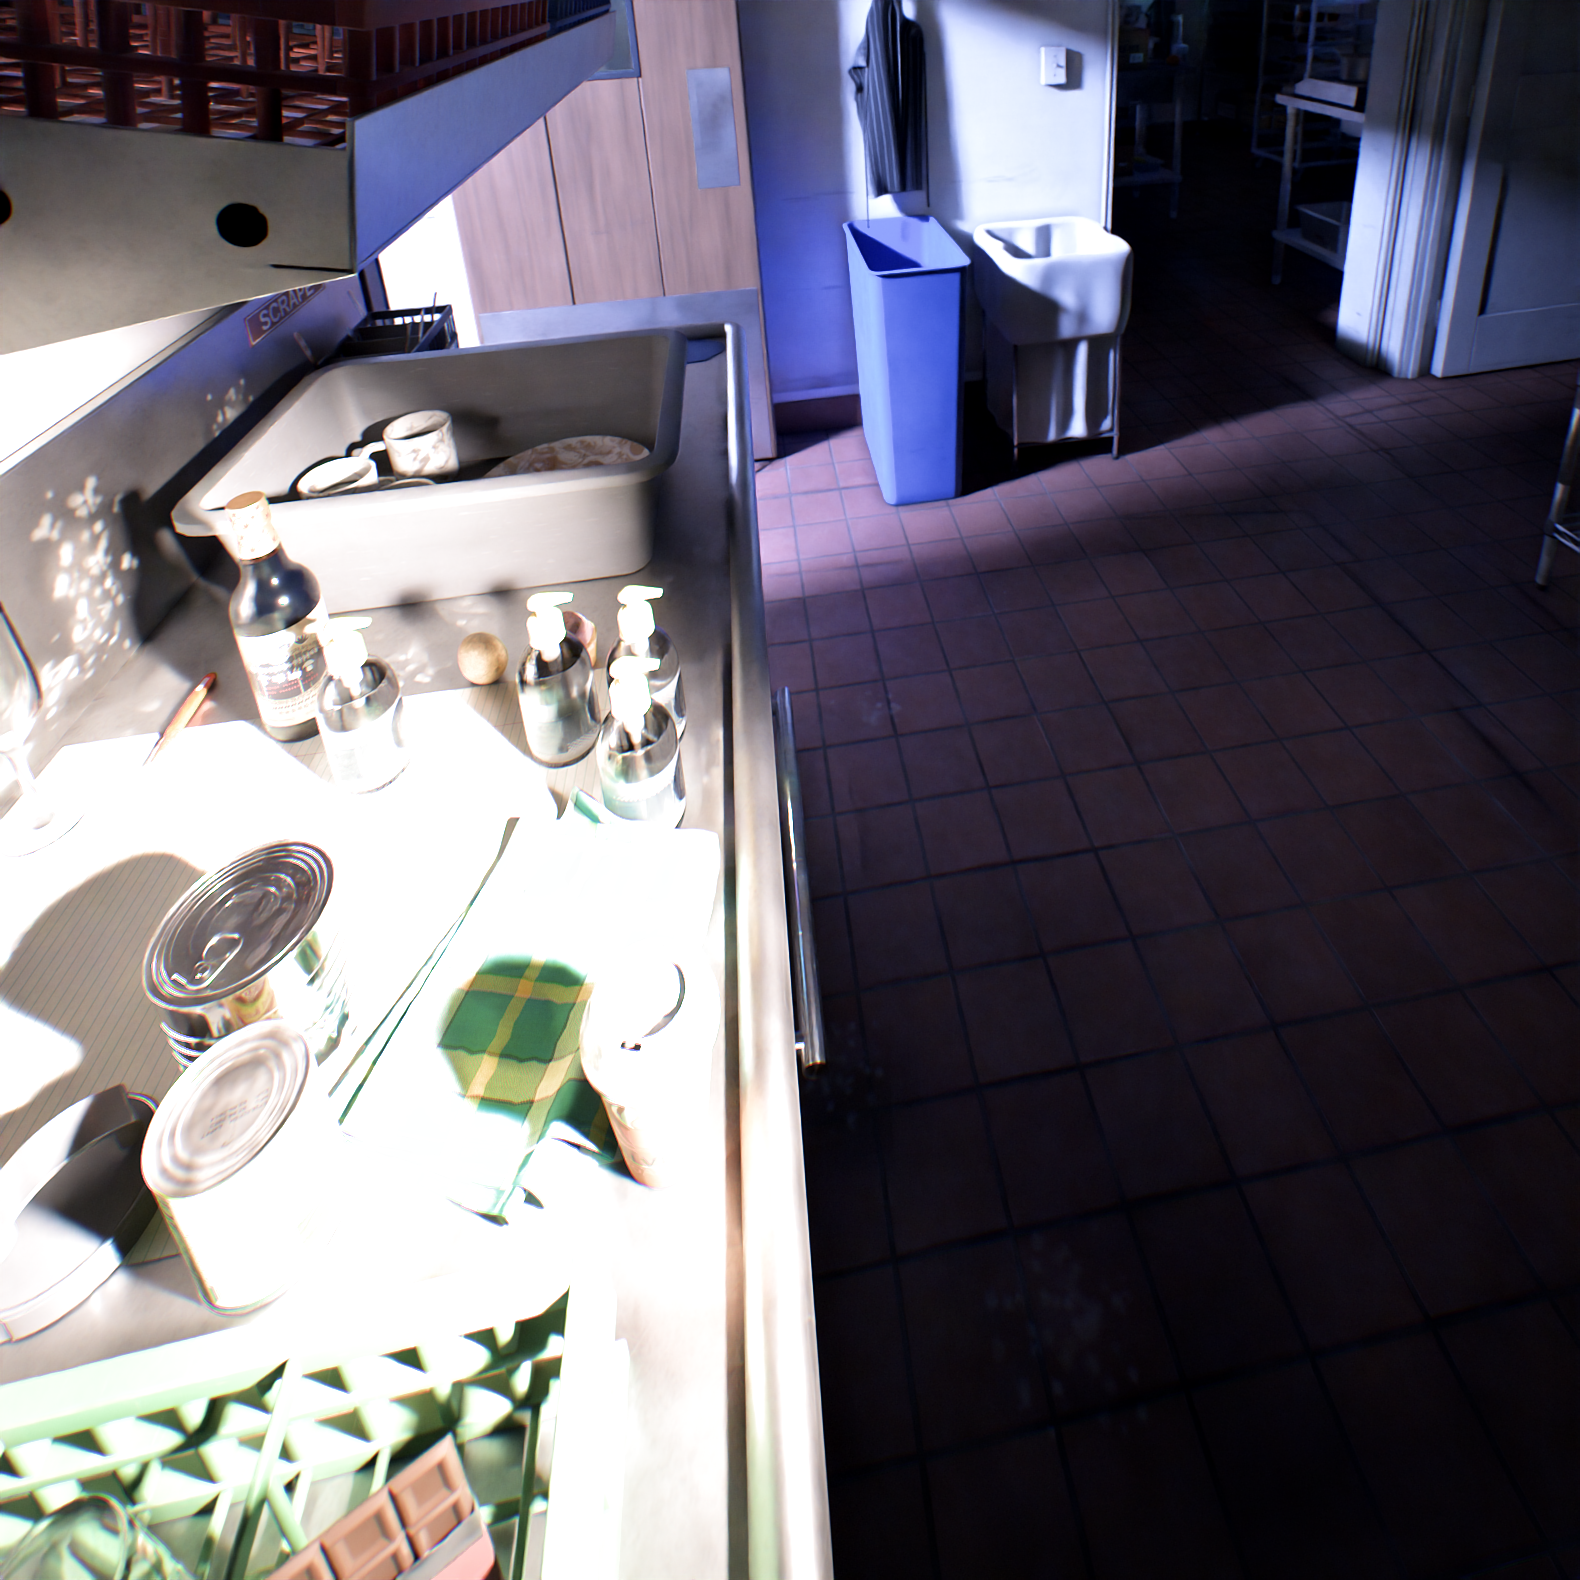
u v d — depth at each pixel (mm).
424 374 1244
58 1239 480
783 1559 373
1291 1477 930
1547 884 1490
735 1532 394
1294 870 1532
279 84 430
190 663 921
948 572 2313
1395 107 3025
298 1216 472
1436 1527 896
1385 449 2763
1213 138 7237
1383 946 1411
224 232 418
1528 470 2621
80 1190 499
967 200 2887
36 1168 484
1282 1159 1171
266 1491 356
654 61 2444
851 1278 1084
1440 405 3002
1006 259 2549
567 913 647
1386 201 3113
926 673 1991
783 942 615
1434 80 2904
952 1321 1046
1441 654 1972
